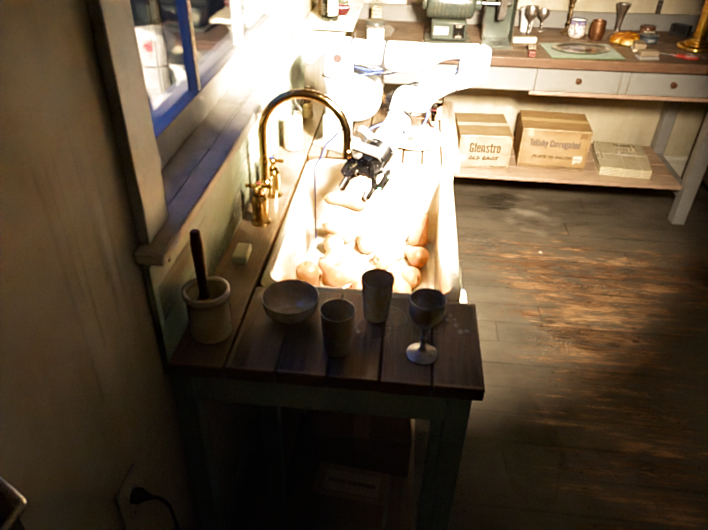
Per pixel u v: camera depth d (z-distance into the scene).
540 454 2.130
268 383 1.192
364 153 1.597
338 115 1.496
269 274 1.419
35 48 0.712
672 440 2.200
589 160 3.663
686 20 3.454
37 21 0.712
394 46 1.849
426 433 2.192
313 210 2.013
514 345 2.597
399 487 1.855
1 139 0.663
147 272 1.044
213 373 1.169
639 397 2.368
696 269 3.113
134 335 1.037
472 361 1.190
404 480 1.876
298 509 1.786
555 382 2.422
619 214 3.571
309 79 2.650
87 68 0.826
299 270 1.736
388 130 1.647
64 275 0.805
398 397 1.179
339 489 1.626
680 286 2.987
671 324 2.743
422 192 1.974
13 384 0.716
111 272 0.936
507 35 3.303
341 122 1.506
